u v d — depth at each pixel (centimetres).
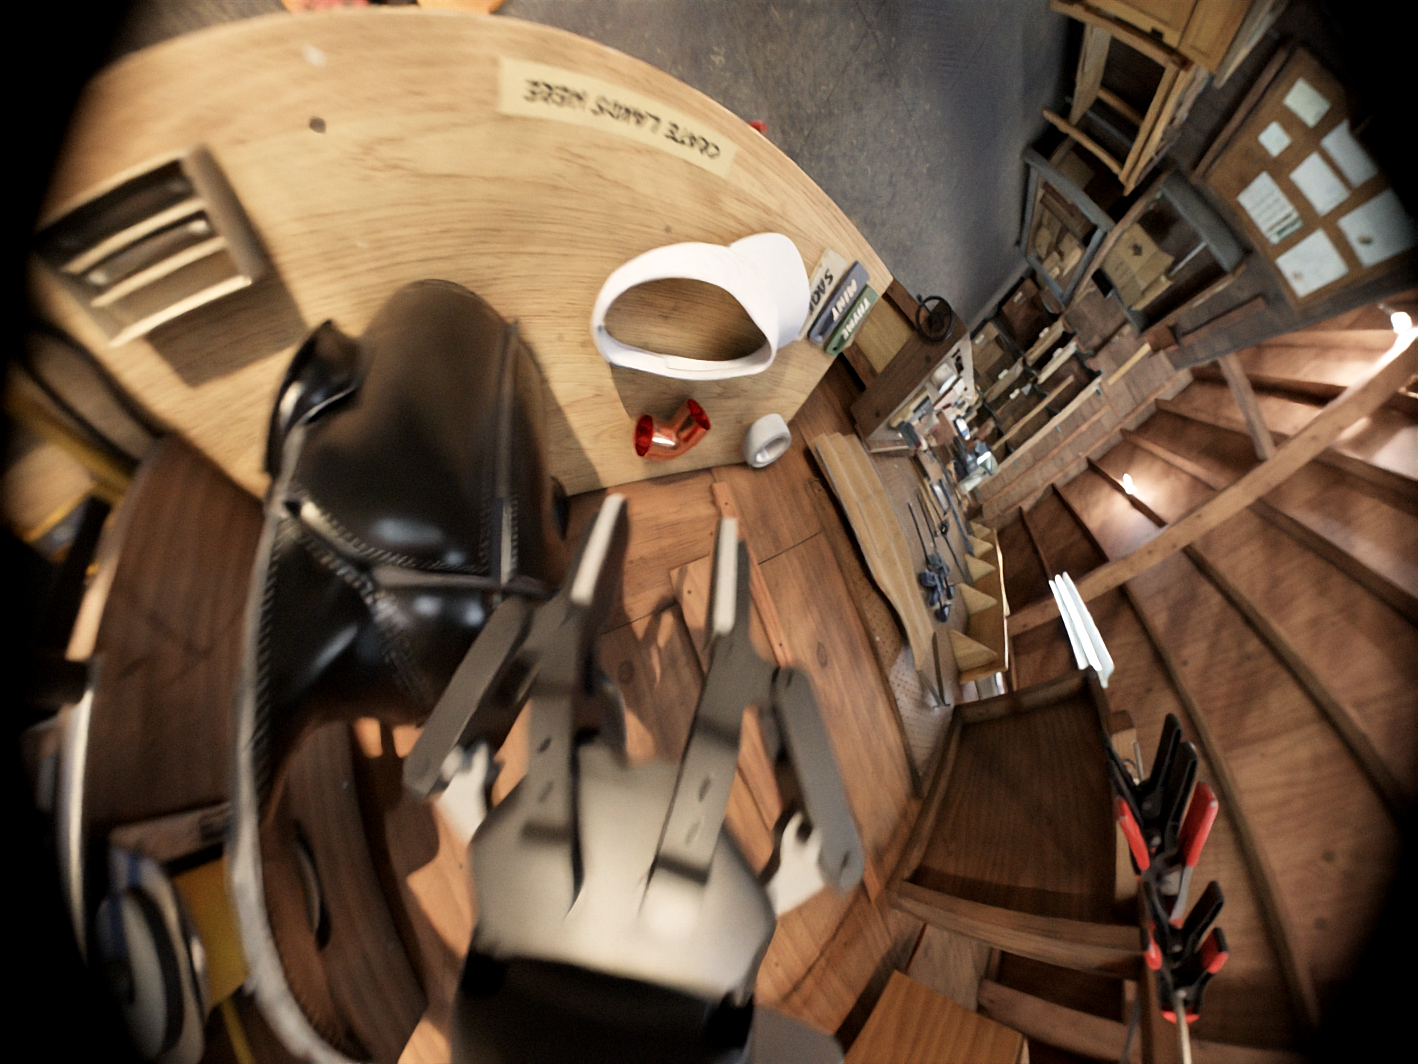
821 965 22.2
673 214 17.6
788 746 6.0
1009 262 139.0
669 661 41.1
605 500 46.8
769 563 59.2
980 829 32.4
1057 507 191.0
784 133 56.0
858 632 64.2
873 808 44.0
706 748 5.1
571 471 38.8
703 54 29.7
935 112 42.9
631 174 13.2
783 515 67.5
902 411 93.3
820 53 31.1
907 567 77.8
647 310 25.0
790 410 57.6
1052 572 158.8
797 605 58.2
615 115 9.0
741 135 13.2
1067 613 84.0
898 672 62.9
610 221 15.6
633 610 41.8
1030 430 228.0
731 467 65.5
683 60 30.1
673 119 10.7
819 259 27.3
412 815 11.5
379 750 11.8
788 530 66.2
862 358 129.2
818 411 103.5
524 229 12.1
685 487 56.7
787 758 7.0
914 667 67.4
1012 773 36.7
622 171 12.7
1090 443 148.4
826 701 51.3
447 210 7.2
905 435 100.2
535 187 10.3
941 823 43.2
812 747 5.8
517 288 15.3
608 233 16.4
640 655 39.3
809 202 20.2
